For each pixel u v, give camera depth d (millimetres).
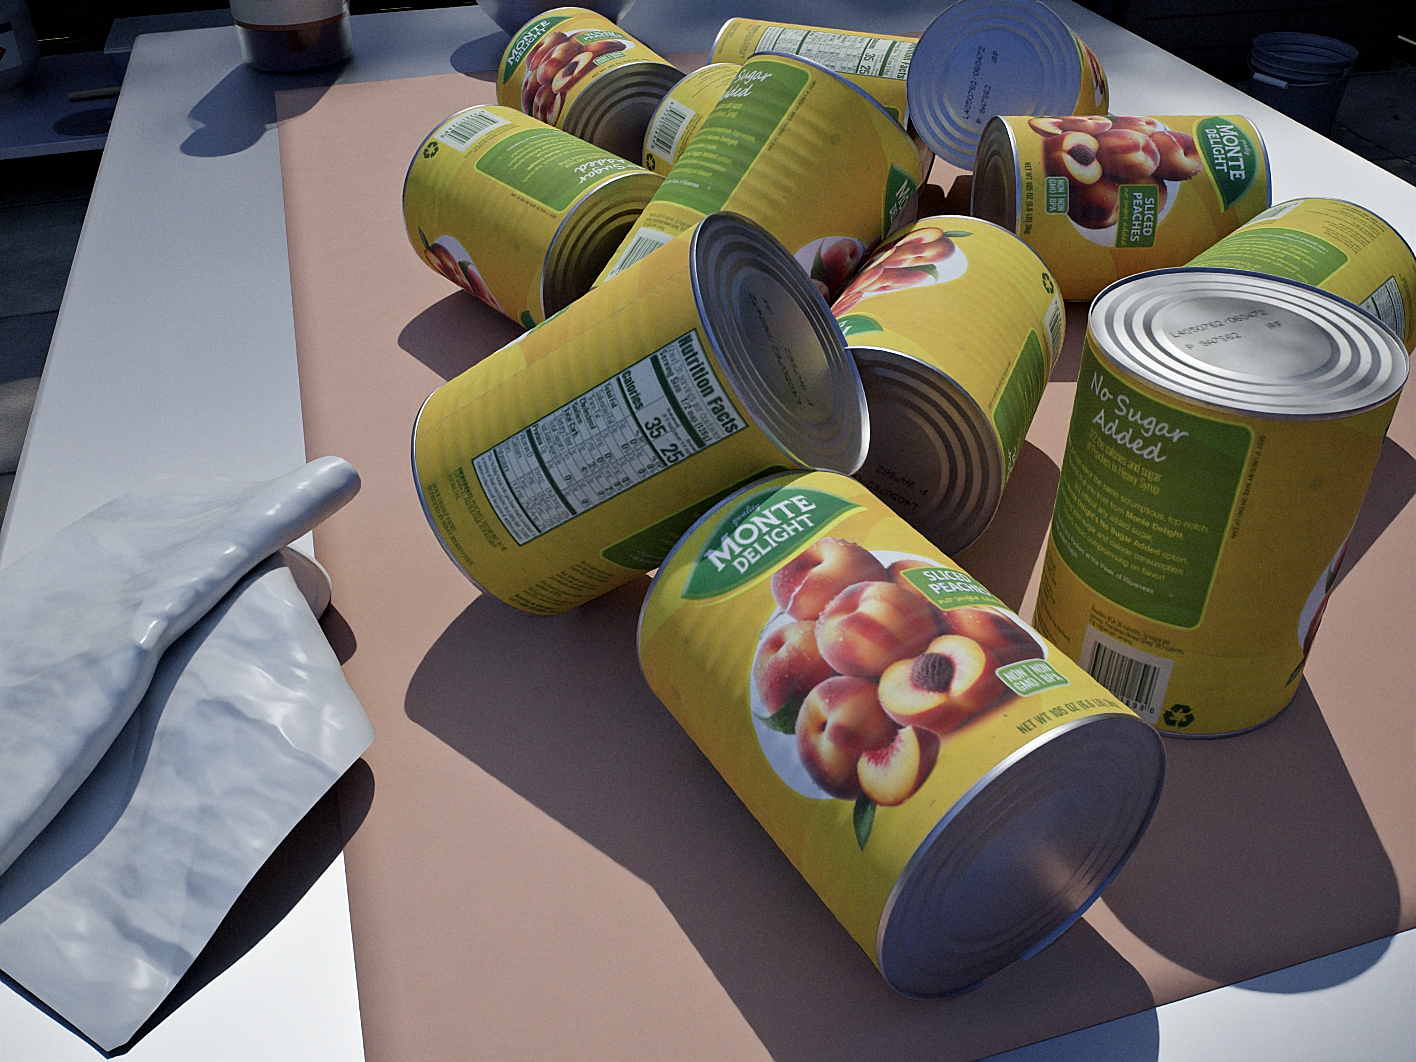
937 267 411
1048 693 259
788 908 308
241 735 319
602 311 332
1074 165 507
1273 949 297
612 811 332
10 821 303
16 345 2421
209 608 343
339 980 292
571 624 390
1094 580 341
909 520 398
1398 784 338
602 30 623
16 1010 285
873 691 266
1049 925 295
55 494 445
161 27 3096
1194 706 344
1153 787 285
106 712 319
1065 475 347
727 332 316
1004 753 247
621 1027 282
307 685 331
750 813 331
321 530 427
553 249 467
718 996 289
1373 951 297
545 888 312
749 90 443
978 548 420
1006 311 406
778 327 340
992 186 543
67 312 555
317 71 820
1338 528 318
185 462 461
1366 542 422
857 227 442
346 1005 287
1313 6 3589
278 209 642
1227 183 509
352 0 3641
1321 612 342
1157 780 285
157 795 318
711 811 332
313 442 471
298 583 378
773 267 354
